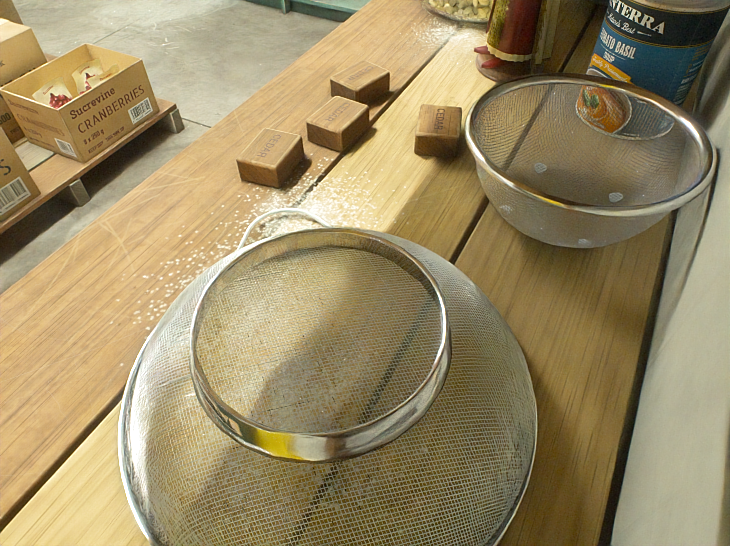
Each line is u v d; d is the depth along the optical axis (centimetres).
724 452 17.3
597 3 66.3
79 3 286.9
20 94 172.9
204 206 41.8
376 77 50.6
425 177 43.9
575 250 38.1
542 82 41.0
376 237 29.2
